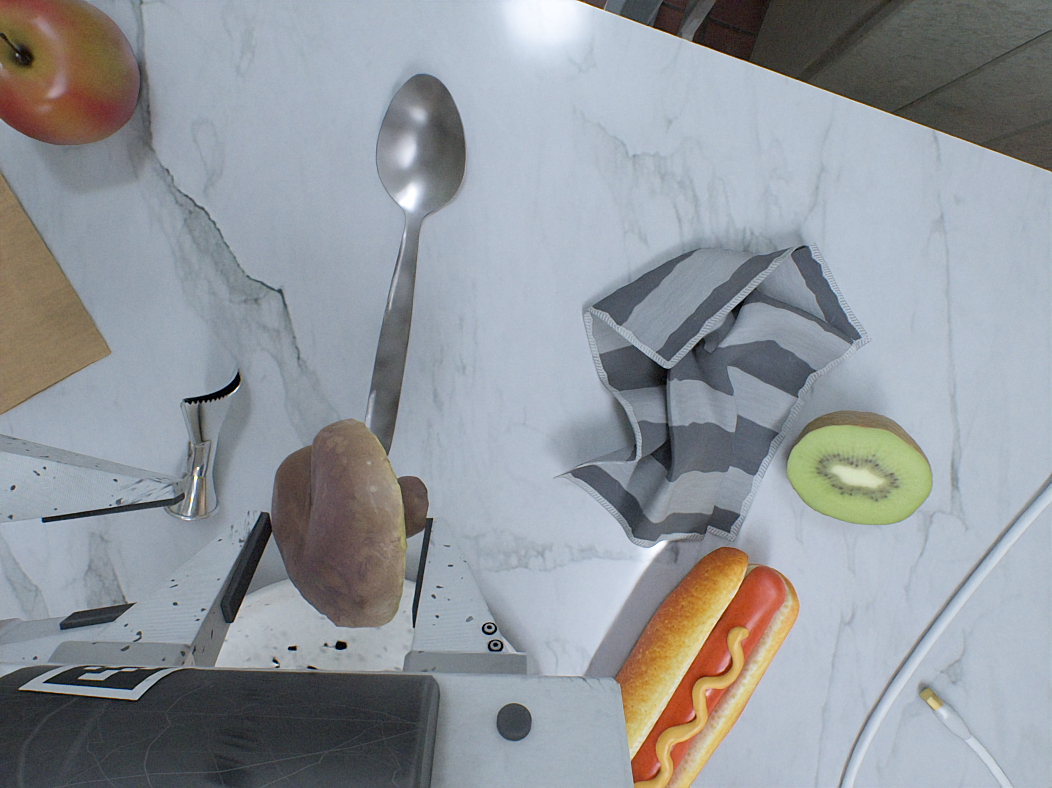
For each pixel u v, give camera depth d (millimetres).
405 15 315
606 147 321
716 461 335
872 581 346
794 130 317
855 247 324
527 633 355
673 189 322
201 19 317
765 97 316
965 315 327
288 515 179
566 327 333
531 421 340
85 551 356
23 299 336
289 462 187
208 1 316
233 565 170
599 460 313
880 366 331
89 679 101
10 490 165
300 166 326
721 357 302
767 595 299
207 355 339
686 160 320
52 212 332
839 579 347
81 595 359
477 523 348
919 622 349
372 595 161
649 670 317
